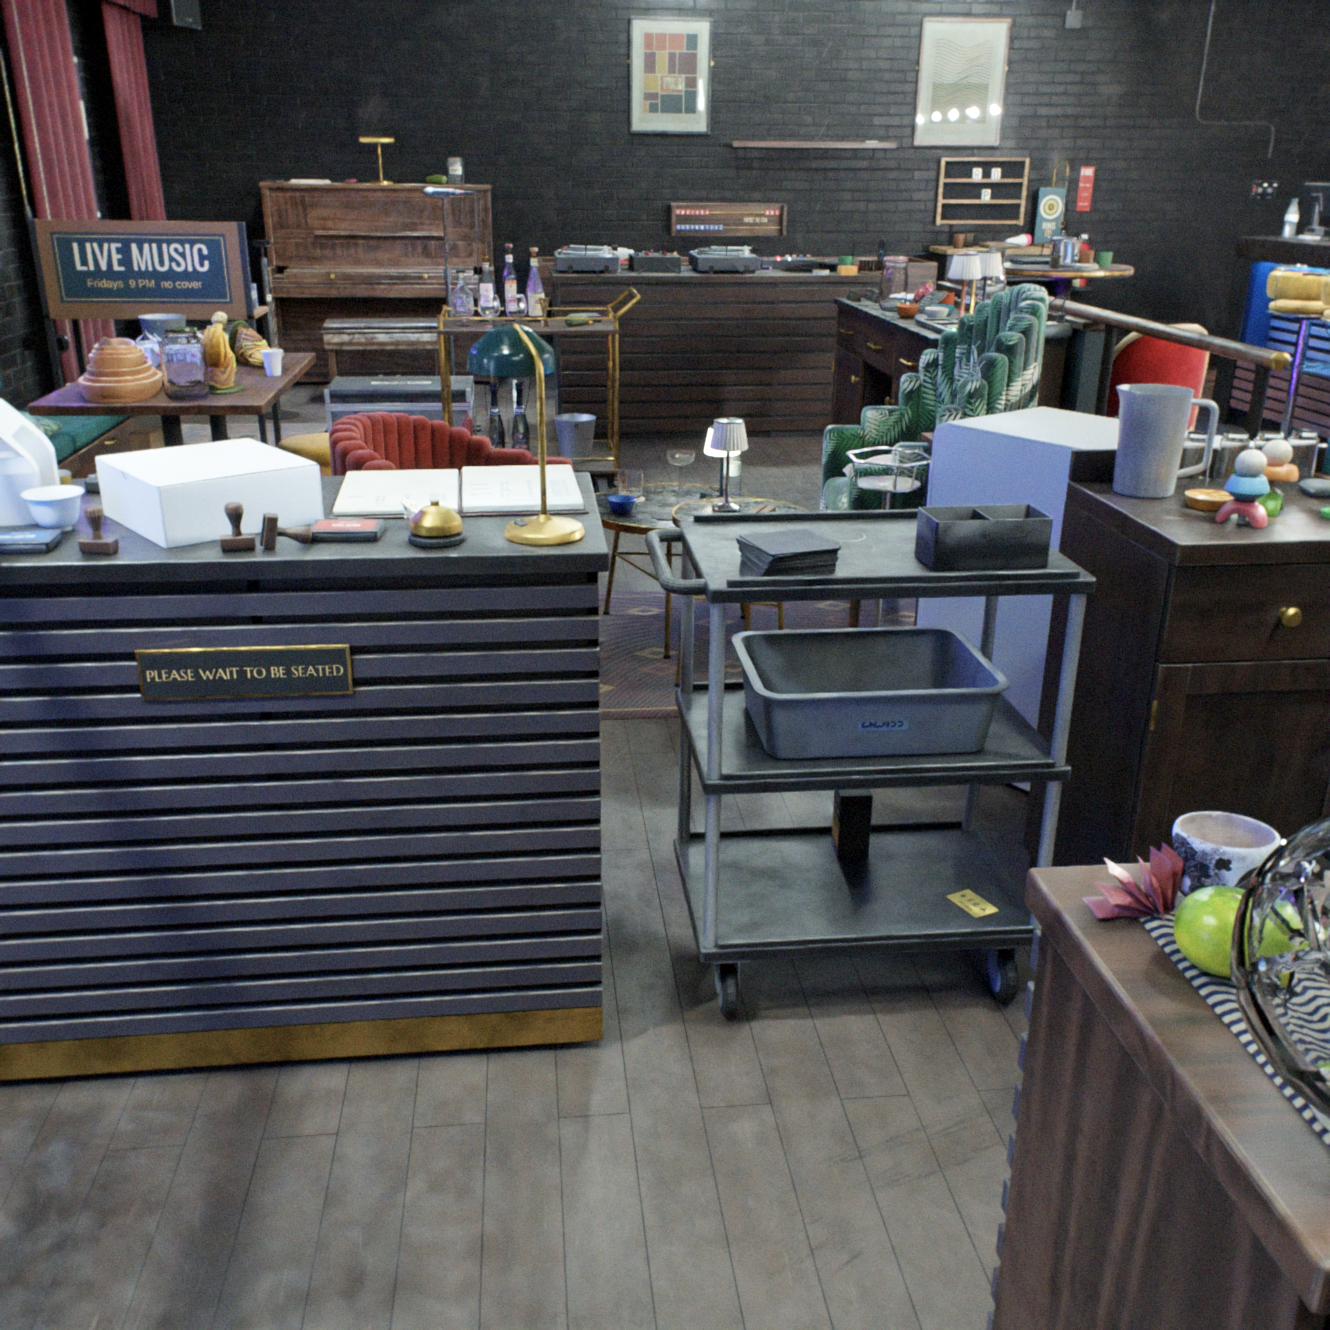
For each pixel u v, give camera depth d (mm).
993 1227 1932
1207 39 9266
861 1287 1827
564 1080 2228
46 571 1876
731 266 7266
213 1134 2103
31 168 6149
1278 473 2233
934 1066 2272
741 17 8908
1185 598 2140
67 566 1877
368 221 8781
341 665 1982
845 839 2591
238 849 2077
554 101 8966
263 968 2159
